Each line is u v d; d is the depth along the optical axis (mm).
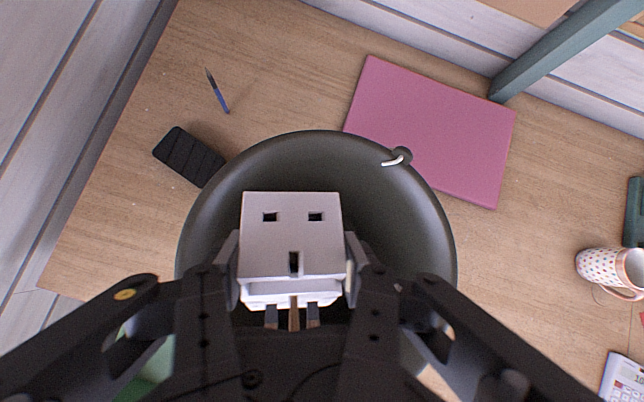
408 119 575
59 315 634
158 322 84
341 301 506
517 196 599
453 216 572
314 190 458
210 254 113
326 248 121
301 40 585
